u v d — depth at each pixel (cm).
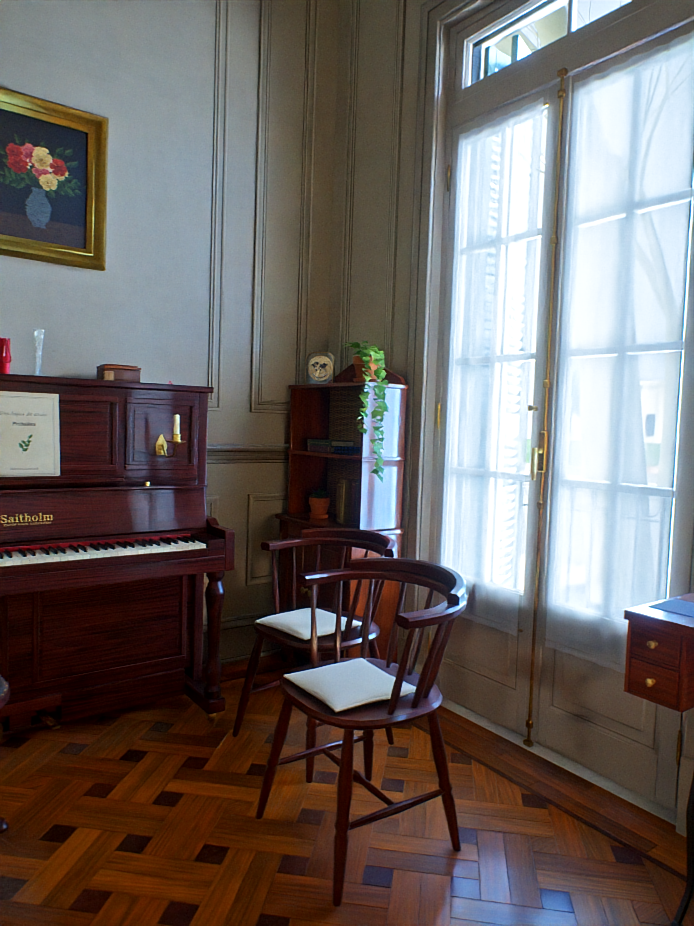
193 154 304.7
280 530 331.5
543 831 200.4
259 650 251.1
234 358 323.7
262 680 309.3
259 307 328.9
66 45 270.4
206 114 307.1
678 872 183.8
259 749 244.4
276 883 173.9
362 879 177.5
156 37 291.4
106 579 229.4
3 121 257.0
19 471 231.8
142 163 291.5
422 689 179.0
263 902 166.9
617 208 224.0
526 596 257.4
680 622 157.1
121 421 255.9
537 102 251.7
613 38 225.0
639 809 213.9
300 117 336.3
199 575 279.3
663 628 159.1
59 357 276.7
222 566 255.1
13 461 230.8
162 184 297.3
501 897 171.6
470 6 272.0
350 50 335.4
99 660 258.7
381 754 243.8
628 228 223.1
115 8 280.6
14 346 266.5
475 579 280.0
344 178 339.5
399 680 173.1
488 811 209.9
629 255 220.4
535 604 251.0
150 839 190.3
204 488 278.0
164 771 227.0
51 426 238.7
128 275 291.1
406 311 304.7
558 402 242.7
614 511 225.3
